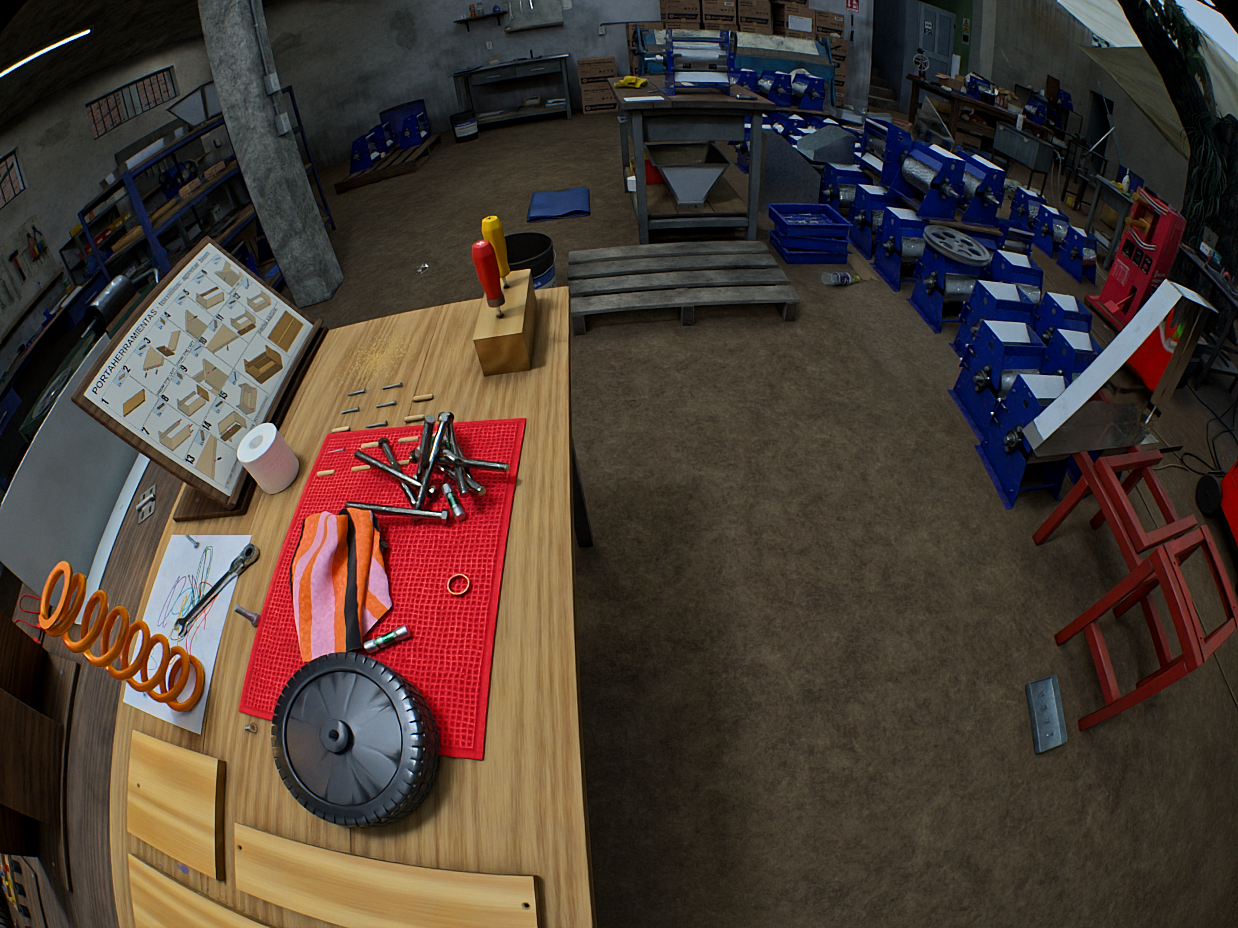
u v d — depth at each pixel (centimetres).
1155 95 175.7
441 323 85.2
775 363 189.5
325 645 49.0
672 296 200.1
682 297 199.3
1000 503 143.4
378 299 246.3
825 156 251.2
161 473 69.9
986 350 149.9
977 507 143.5
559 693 46.3
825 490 152.6
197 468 56.8
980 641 116.6
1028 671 107.8
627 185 278.5
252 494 64.2
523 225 284.2
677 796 103.4
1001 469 146.5
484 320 72.0
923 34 486.1
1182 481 136.7
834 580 134.1
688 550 143.8
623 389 185.0
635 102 178.4
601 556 144.5
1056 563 126.6
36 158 112.1
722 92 194.6
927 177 187.0
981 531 137.9
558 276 239.2
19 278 146.6
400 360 79.7
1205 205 169.7
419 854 36.2
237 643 49.7
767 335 200.5
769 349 194.8
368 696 41.6
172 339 56.6
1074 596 118.3
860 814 94.6
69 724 37.7
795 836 93.9
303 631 49.1
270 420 70.3
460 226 295.4
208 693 45.3
